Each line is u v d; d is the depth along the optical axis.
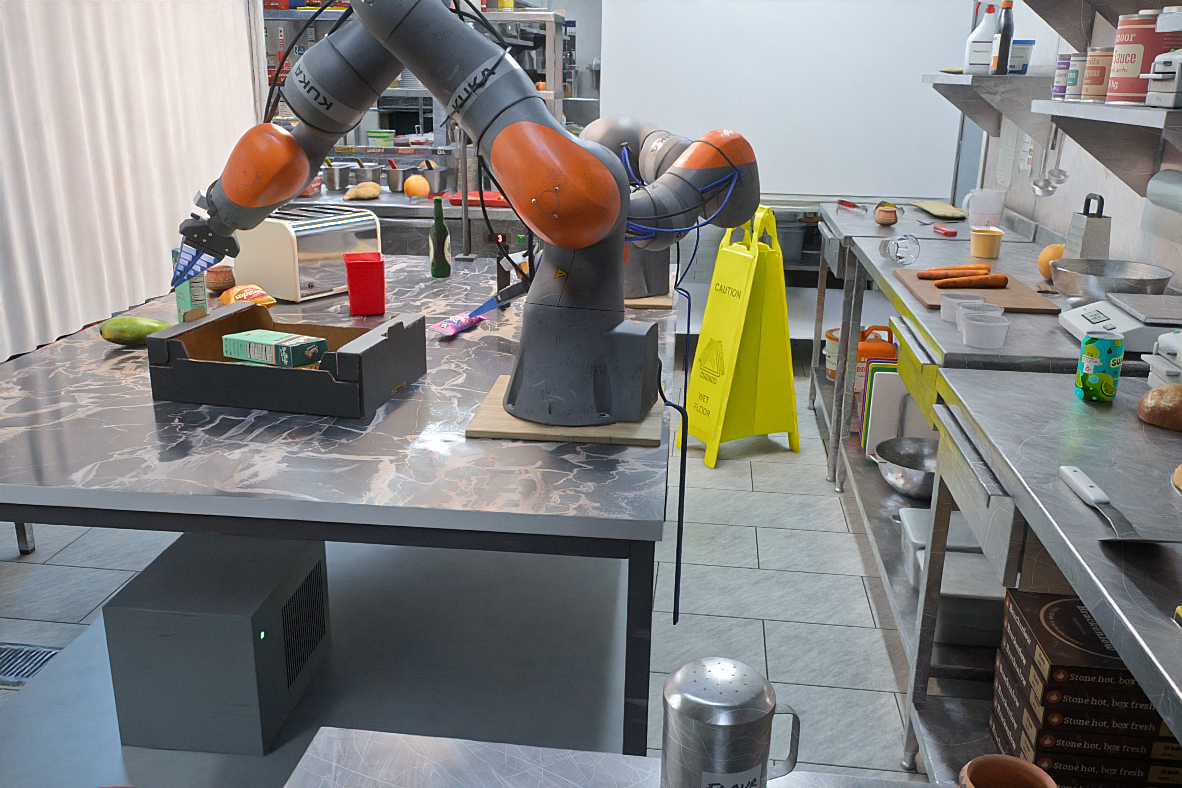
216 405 1.769
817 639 2.684
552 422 1.658
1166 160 2.502
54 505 1.432
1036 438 1.584
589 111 9.136
